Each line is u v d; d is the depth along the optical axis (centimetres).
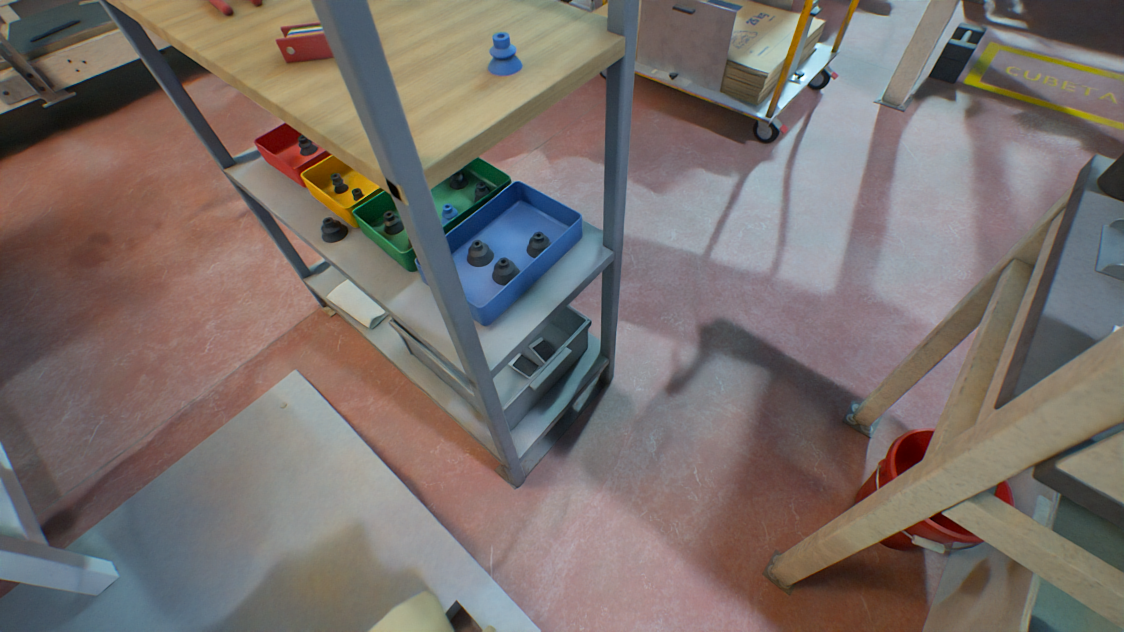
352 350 140.9
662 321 142.4
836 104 203.9
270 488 115.6
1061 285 53.2
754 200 171.3
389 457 121.5
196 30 66.0
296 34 58.3
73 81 203.1
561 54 57.9
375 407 129.8
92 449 126.1
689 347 136.8
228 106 222.9
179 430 128.2
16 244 173.6
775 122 182.1
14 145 211.2
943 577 100.1
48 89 197.8
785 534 107.4
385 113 39.9
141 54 89.5
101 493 119.1
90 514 116.2
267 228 124.0
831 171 178.8
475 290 85.2
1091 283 53.2
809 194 172.0
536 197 94.1
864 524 68.2
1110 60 215.2
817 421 122.5
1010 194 167.8
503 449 96.1
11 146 210.9
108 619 101.0
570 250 90.4
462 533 110.3
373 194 94.7
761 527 108.4
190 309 152.5
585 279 86.3
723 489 113.6
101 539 112.1
